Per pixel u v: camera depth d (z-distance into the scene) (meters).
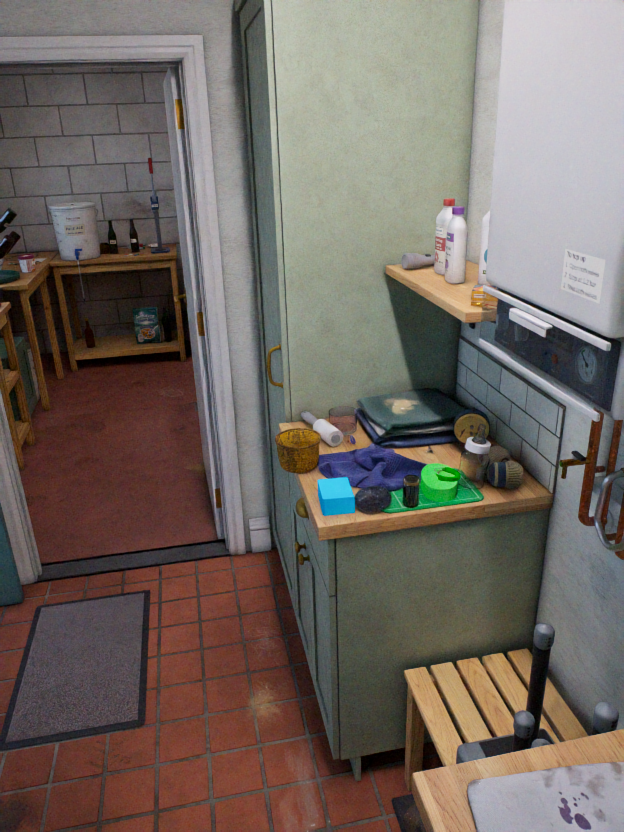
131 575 2.900
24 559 2.818
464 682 1.798
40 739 2.112
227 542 3.046
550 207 1.008
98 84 5.240
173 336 5.854
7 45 2.113
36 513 3.407
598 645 1.549
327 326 2.047
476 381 2.048
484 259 1.666
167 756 2.044
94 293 5.841
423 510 1.622
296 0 1.696
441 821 0.891
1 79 5.097
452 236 1.682
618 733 1.011
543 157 1.012
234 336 2.646
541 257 1.048
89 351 5.516
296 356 2.064
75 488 3.640
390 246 1.991
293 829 1.816
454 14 1.783
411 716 1.797
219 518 3.081
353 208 1.926
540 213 1.037
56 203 5.506
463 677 1.767
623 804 0.894
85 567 2.965
